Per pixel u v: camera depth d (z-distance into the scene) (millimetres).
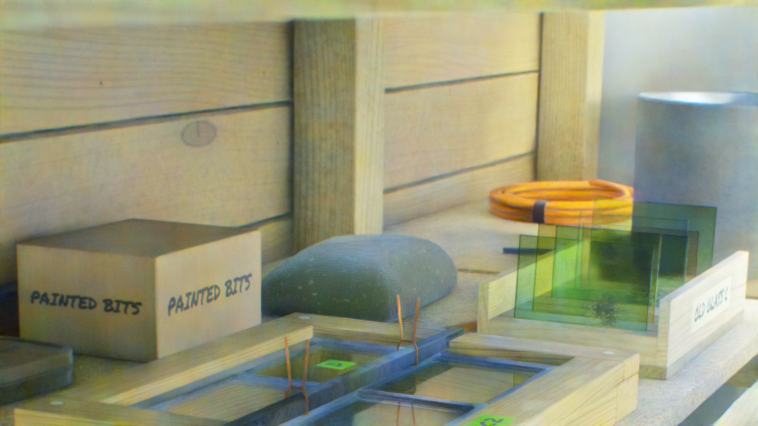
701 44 2405
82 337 1263
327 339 1195
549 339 1270
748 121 1641
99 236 1309
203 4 408
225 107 1583
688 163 1667
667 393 1207
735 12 2377
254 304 1374
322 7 467
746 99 1824
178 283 1259
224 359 1098
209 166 1568
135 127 1444
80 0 361
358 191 1701
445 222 2001
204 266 1291
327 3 470
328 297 1405
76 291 1256
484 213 2087
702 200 1669
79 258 1248
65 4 356
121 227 1357
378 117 1725
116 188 1428
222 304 1325
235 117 1602
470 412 1008
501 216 2043
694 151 1660
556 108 2388
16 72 1282
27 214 1316
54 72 1327
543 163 2414
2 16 337
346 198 1700
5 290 1306
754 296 1595
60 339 1271
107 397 986
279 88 1677
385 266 1432
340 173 1696
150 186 1477
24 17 344
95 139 1390
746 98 1823
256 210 1663
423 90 2016
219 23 1554
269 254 1700
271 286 1418
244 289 1355
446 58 2070
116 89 1410
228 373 1086
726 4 913
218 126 1574
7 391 1118
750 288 1632
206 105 1550
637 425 1118
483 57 2186
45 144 1327
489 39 2198
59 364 1160
